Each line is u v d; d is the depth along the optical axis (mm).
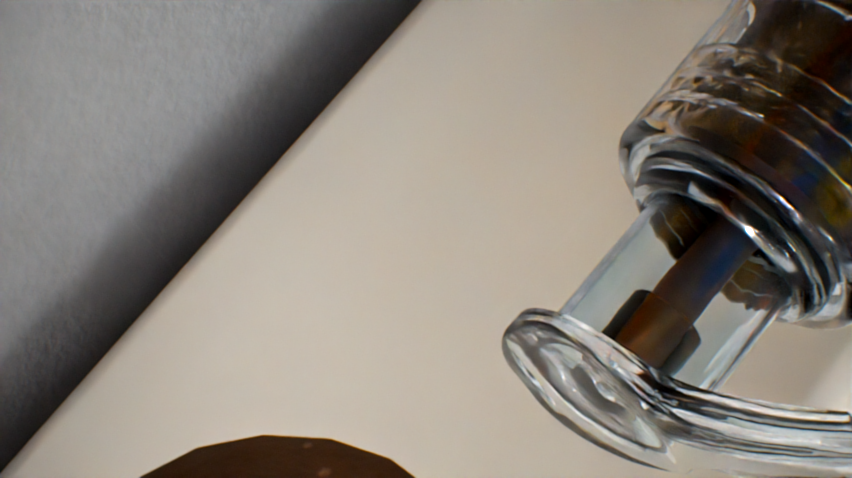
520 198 398
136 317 444
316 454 89
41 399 434
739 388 361
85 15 402
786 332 364
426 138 414
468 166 407
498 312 386
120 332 443
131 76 416
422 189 407
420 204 405
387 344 389
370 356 389
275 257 409
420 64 425
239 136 445
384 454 376
